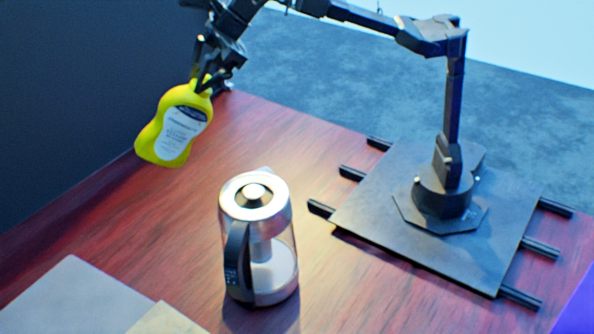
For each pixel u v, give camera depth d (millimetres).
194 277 1054
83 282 1046
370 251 1097
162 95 1438
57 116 1177
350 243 1117
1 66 1029
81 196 1258
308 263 1076
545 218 1161
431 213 1121
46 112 1150
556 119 2800
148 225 1174
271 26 3841
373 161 1337
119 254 1108
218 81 841
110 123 1315
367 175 1254
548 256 1068
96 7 1165
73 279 1052
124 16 1238
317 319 969
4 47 1022
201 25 1473
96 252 1114
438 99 2988
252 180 921
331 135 1432
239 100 1588
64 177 1252
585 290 729
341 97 3031
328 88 3115
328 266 1068
